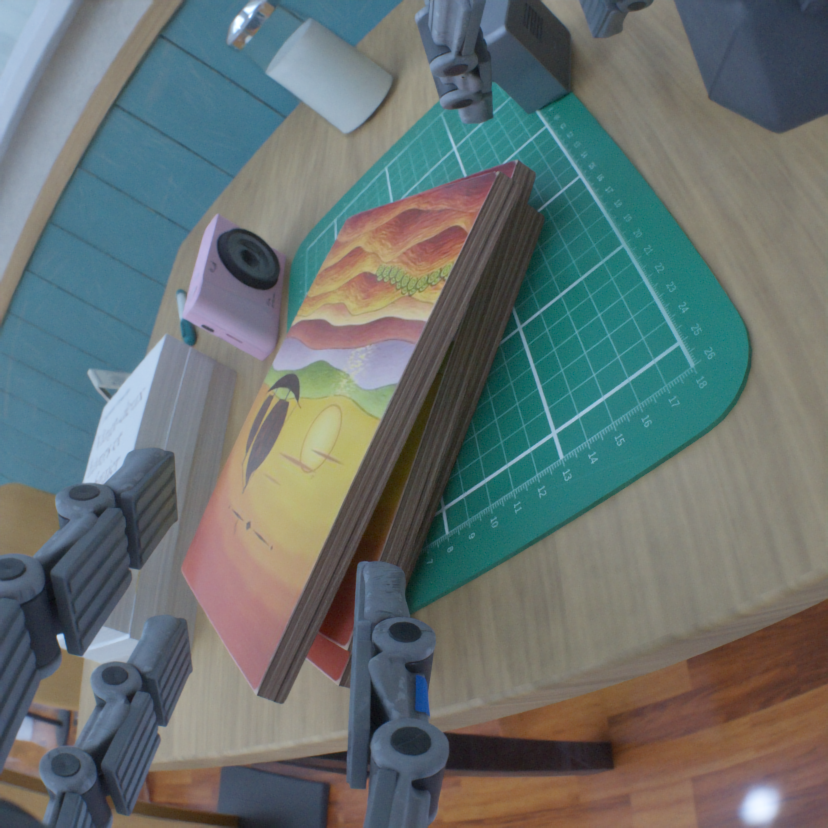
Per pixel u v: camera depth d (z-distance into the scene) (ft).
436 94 1.308
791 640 2.395
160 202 2.805
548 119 0.931
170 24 2.112
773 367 0.521
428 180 1.133
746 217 0.600
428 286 0.725
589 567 0.590
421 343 0.692
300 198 1.660
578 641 0.563
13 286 3.036
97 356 3.584
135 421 1.260
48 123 2.402
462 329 0.764
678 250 0.645
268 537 0.772
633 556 0.559
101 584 0.402
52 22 1.860
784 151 0.585
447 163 1.108
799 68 0.245
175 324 2.123
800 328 0.511
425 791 0.354
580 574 0.594
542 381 0.724
